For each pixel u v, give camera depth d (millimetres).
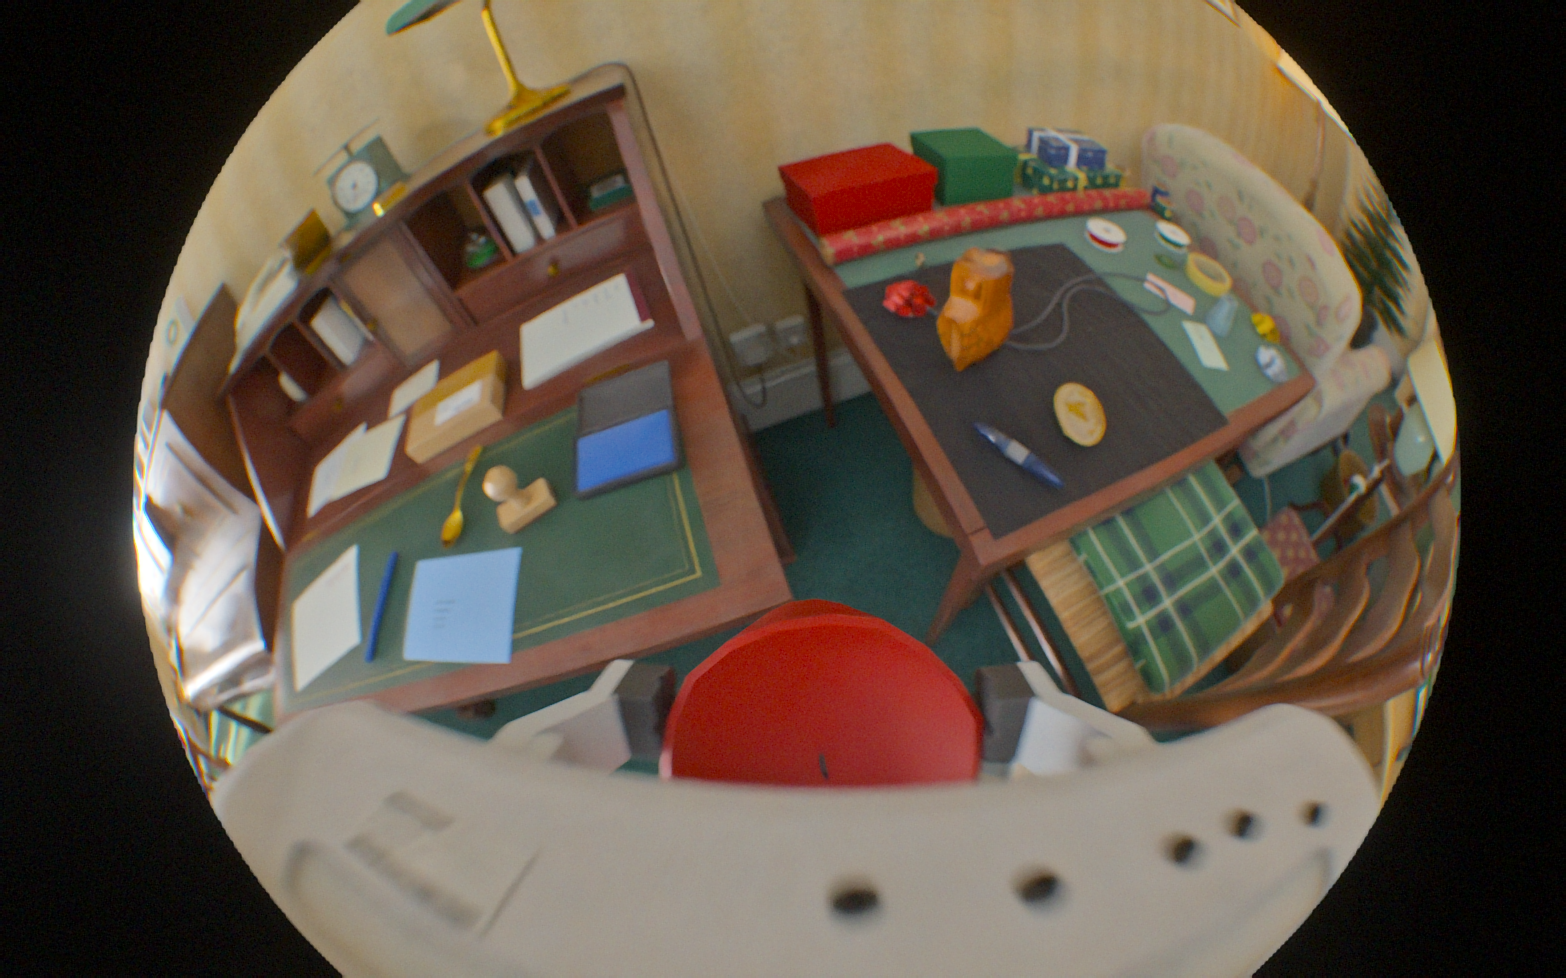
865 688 105
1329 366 539
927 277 637
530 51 438
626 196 592
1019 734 91
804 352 1244
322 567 472
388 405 608
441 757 55
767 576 387
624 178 595
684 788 59
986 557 438
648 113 623
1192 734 801
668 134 670
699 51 549
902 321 598
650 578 399
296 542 511
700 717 98
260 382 470
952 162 648
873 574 1159
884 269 657
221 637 437
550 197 593
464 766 55
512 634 390
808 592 1161
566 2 383
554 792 54
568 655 375
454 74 403
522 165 575
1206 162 592
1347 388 596
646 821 51
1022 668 100
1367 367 585
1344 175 722
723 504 424
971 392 530
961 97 720
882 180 643
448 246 559
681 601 386
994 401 519
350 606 429
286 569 488
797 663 103
